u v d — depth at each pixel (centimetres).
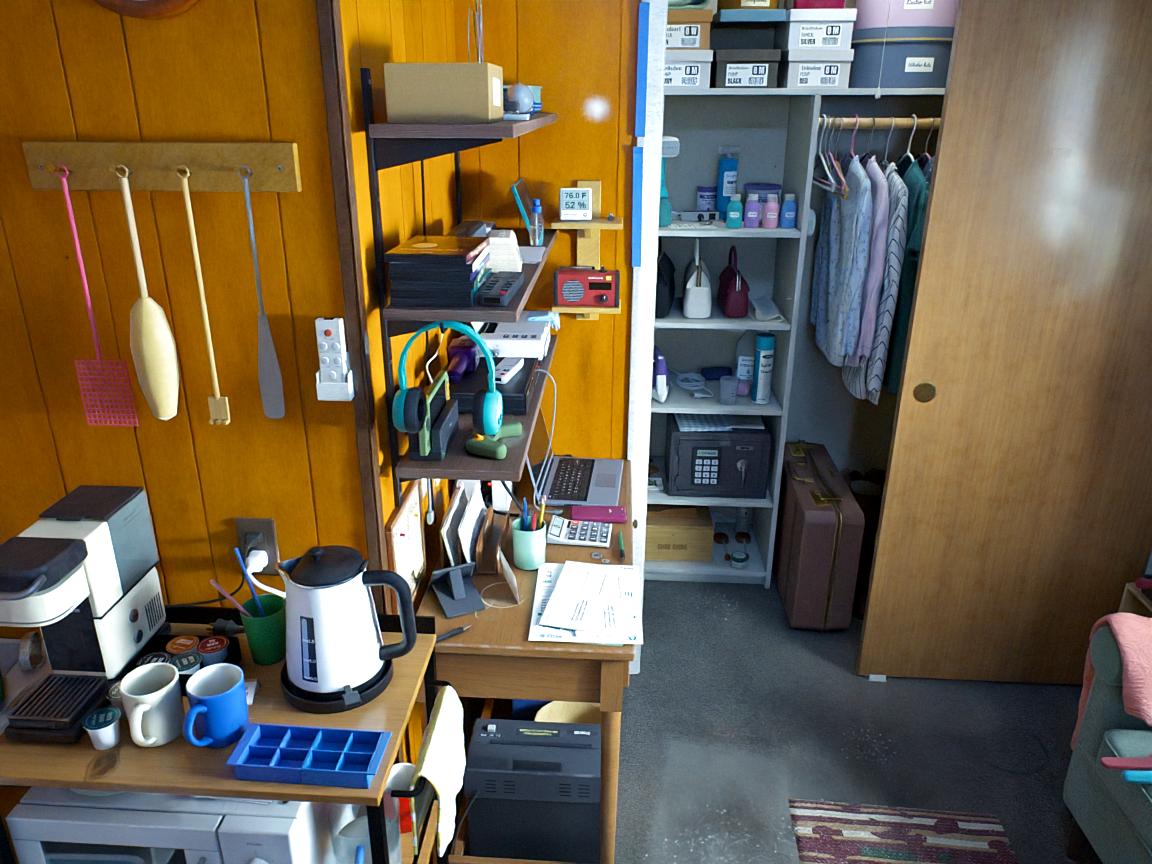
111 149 125.4
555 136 210.3
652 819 212.5
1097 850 185.6
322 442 142.2
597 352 229.7
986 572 247.2
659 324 279.5
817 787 222.3
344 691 132.0
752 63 255.5
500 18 201.4
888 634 257.1
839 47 252.2
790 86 257.0
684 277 312.3
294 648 131.1
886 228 248.5
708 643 280.7
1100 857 184.7
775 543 315.7
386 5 144.5
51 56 122.8
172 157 125.2
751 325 277.5
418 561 173.2
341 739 125.1
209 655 138.7
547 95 206.9
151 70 122.5
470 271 134.6
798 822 211.1
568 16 200.3
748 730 242.3
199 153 124.7
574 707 216.4
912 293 259.0
